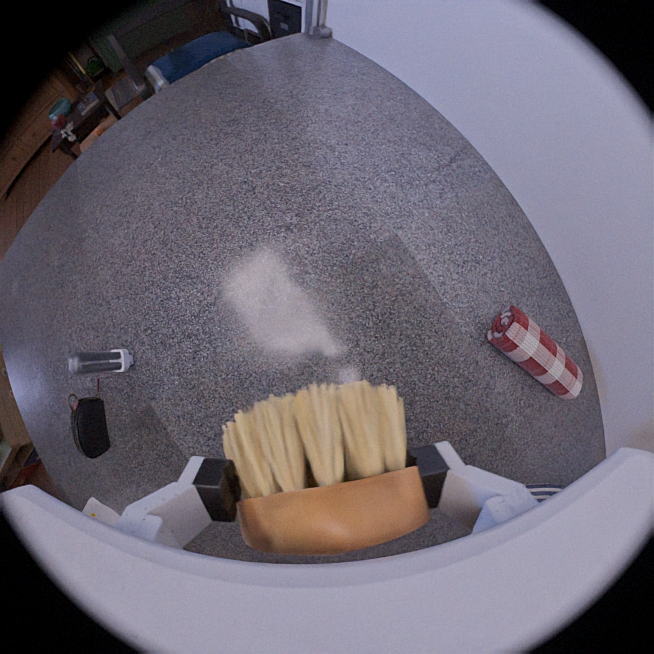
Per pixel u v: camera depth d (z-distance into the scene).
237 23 0.848
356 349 0.403
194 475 0.069
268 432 0.070
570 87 0.162
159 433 0.370
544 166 0.325
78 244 0.372
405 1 0.226
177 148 0.401
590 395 0.440
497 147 0.395
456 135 0.447
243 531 0.077
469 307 0.421
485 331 0.421
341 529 0.050
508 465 0.411
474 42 0.227
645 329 0.253
